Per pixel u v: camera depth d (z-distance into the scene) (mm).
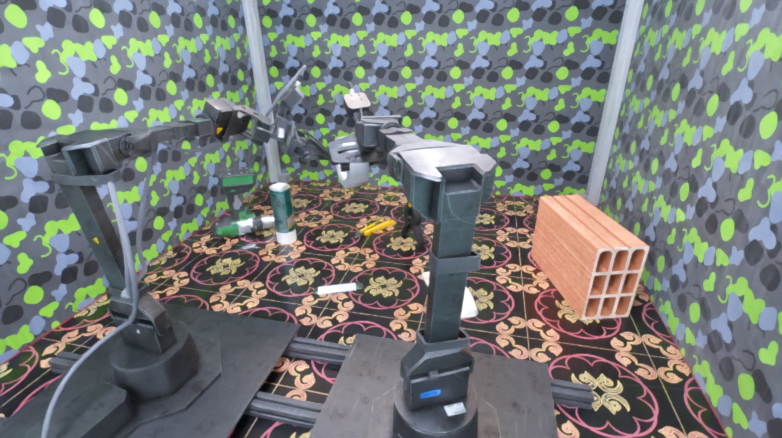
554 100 1402
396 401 581
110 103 1000
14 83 795
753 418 593
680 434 652
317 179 1766
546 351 825
